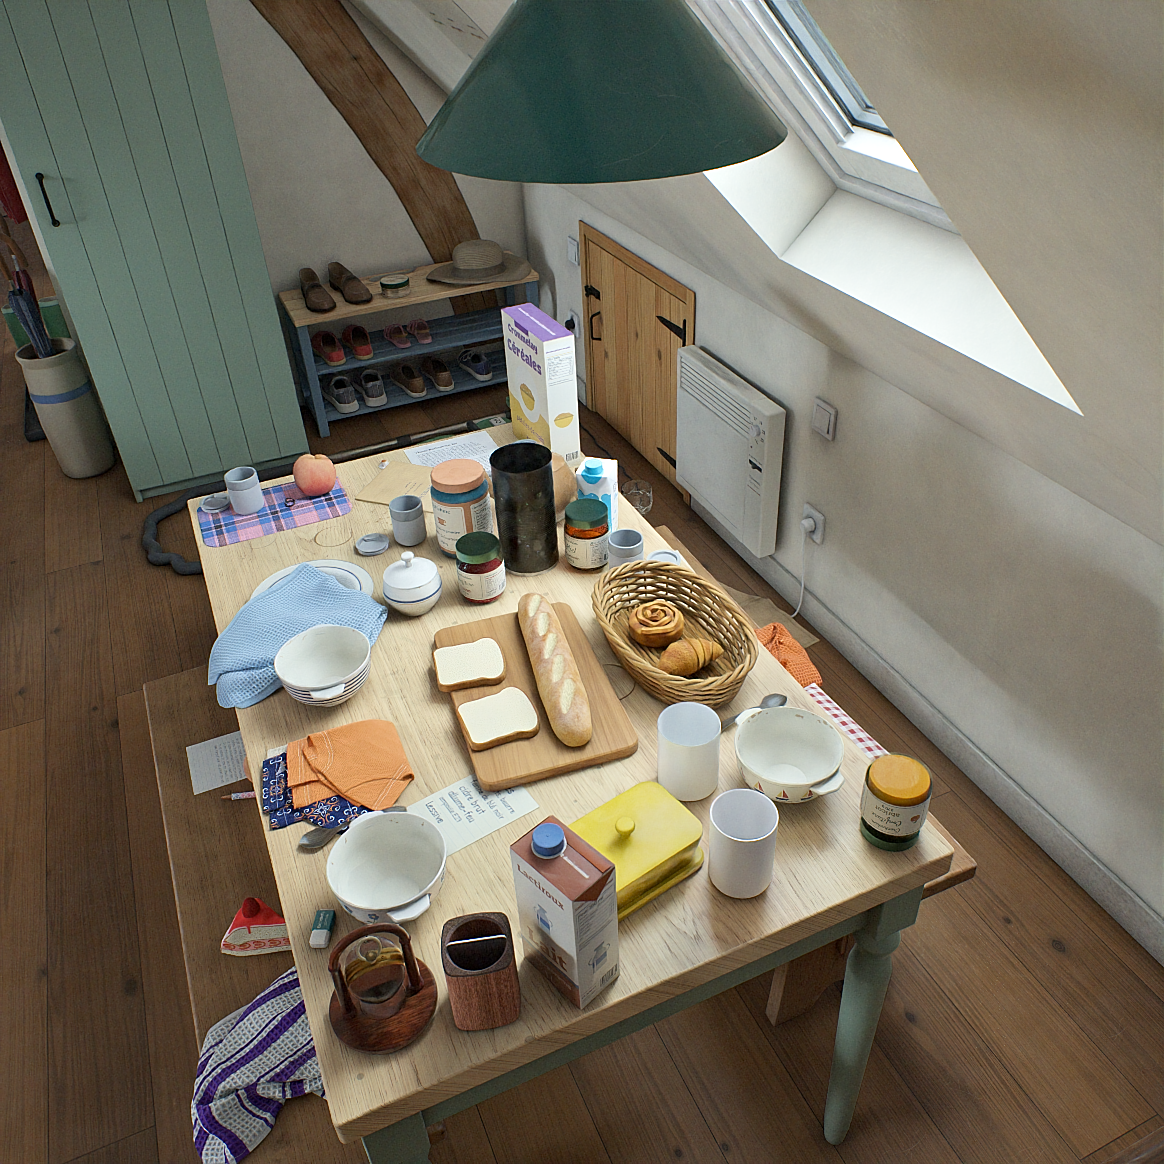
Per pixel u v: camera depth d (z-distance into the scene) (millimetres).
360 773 1308
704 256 2512
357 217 3692
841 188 1831
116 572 3080
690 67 588
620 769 1325
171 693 1938
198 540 1820
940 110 859
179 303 3116
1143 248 808
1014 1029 1789
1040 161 808
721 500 2874
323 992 1081
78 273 2957
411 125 3595
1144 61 604
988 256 1076
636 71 575
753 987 1876
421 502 1749
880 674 2482
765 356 2594
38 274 5431
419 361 4075
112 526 3299
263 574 1724
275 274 3678
